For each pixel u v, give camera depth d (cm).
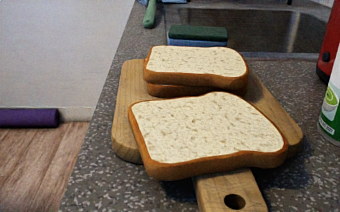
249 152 22.3
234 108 28.2
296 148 26.2
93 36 187.1
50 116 196.9
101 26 184.6
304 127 31.4
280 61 49.6
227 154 21.9
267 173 24.8
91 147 27.2
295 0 110.6
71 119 210.4
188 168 21.1
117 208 21.0
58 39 186.9
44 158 173.7
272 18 92.5
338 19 38.0
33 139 190.0
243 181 21.4
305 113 34.1
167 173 20.9
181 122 25.7
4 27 182.3
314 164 26.0
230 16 91.7
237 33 93.8
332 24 39.3
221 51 39.1
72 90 202.3
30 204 143.1
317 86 41.0
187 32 50.0
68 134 196.1
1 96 202.0
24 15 179.8
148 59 35.5
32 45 187.9
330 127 28.8
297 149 26.4
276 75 44.1
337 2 38.4
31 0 176.2
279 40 95.2
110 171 24.4
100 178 23.7
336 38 38.4
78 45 189.1
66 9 179.3
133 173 24.3
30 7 177.9
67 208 20.9
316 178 24.4
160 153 21.8
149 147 22.4
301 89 39.9
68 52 190.8
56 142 187.9
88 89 202.5
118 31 186.4
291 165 25.8
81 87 201.7
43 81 198.6
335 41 38.5
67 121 210.3
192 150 22.2
